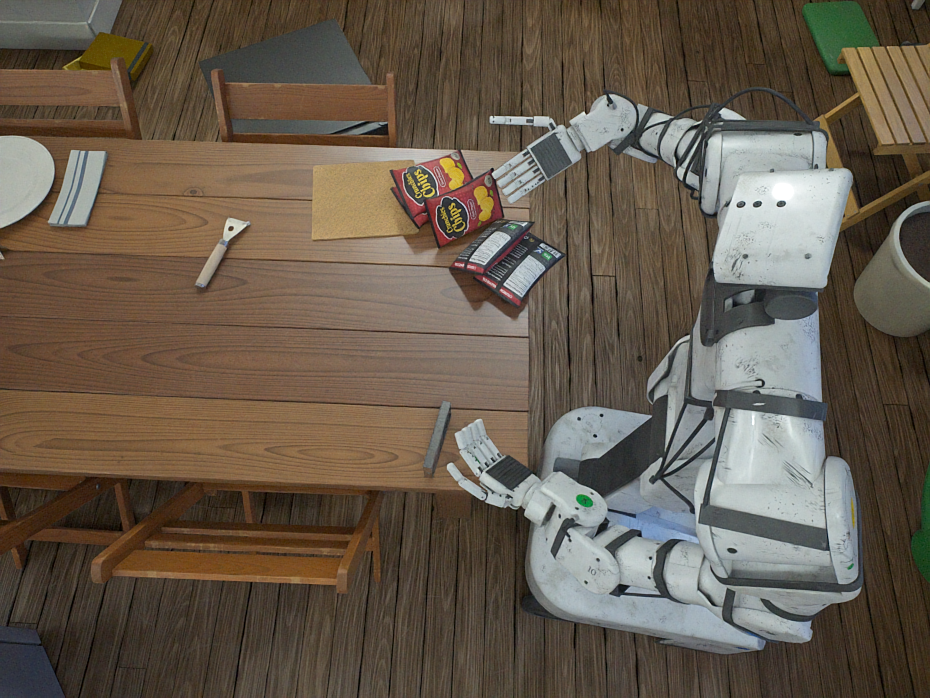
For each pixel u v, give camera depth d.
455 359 1.386
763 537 0.647
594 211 2.464
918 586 1.930
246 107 1.703
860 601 1.914
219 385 1.363
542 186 2.510
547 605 1.636
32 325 1.418
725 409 0.675
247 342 1.402
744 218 0.639
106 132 1.773
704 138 0.874
